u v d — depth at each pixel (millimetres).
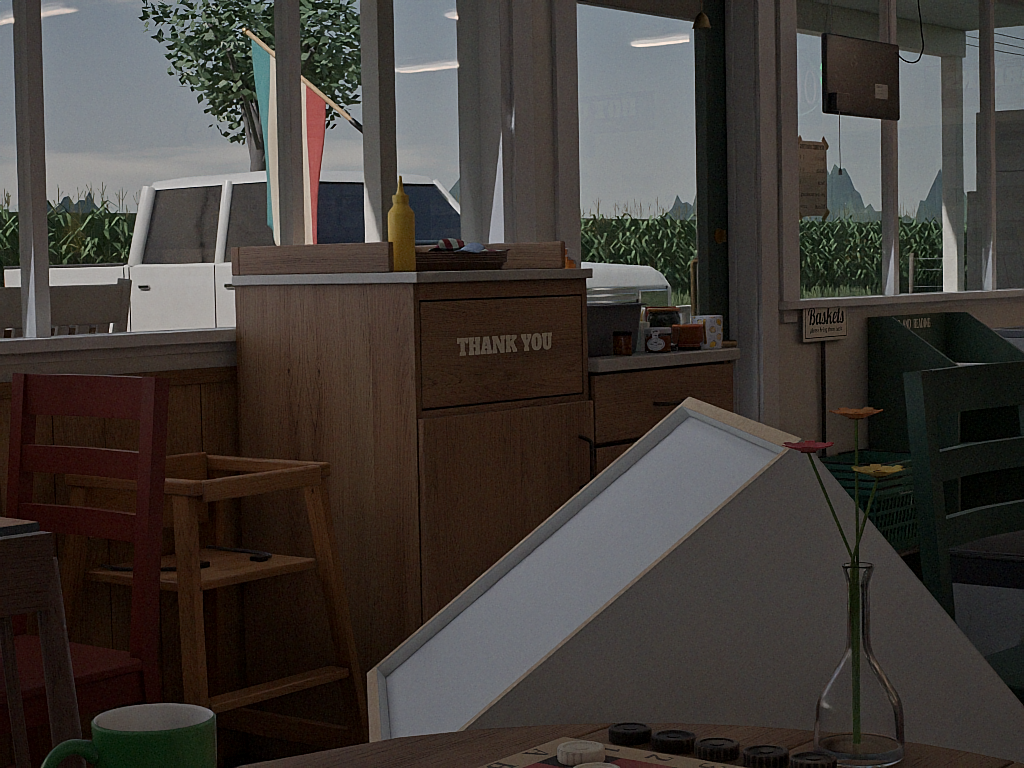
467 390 4070
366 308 4018
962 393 3158
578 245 5322
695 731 1519
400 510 3990
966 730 2419
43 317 3994
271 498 4247
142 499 3293
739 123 6083
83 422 4008
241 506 4314
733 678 2388
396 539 4003
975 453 3167
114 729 1219
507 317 4168
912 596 2401
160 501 3303
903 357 6558
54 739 1837
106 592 4066
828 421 6461
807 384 6346
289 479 3830
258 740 4327
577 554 2867
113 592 4082
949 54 12613
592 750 1354
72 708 1840
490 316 4123
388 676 3122
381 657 4054
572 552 2906
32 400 3511
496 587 3102
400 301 3953
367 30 8375
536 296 4464
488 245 4550
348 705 3967
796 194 6254
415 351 3938
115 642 4090
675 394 4649
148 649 3287
